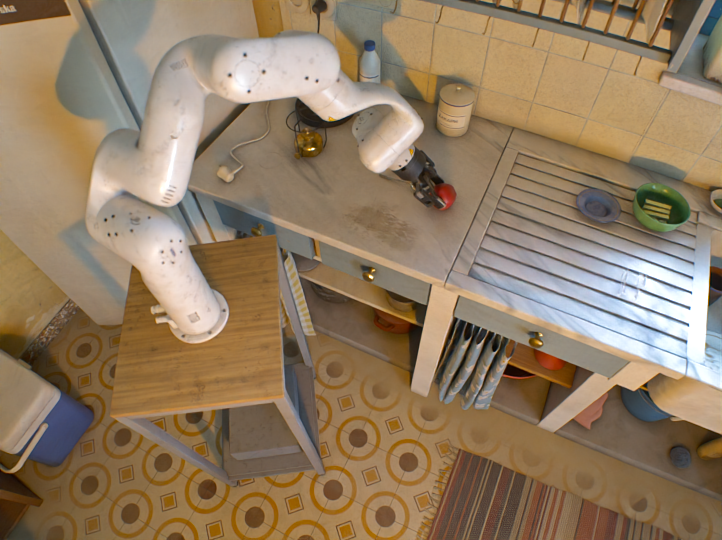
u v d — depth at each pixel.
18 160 1.096
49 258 1.450
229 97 0.612
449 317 1.206
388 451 1.650
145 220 0.690
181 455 1.135
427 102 1.393
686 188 1.193
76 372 1.819
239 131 1.329
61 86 0.934
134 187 0.669
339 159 1.257
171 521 1.516
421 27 1.210
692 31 0.735
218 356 0.902
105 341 1.898
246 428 1.453
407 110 0.834
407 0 1.166
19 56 0.865
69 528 1.492
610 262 1.071
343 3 1.252
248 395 0.858
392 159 0.897
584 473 1.591
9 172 1.126
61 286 1.594
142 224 0.685
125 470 1.608
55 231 1.338
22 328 1.740
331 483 1.590
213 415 1.725
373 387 1.784
